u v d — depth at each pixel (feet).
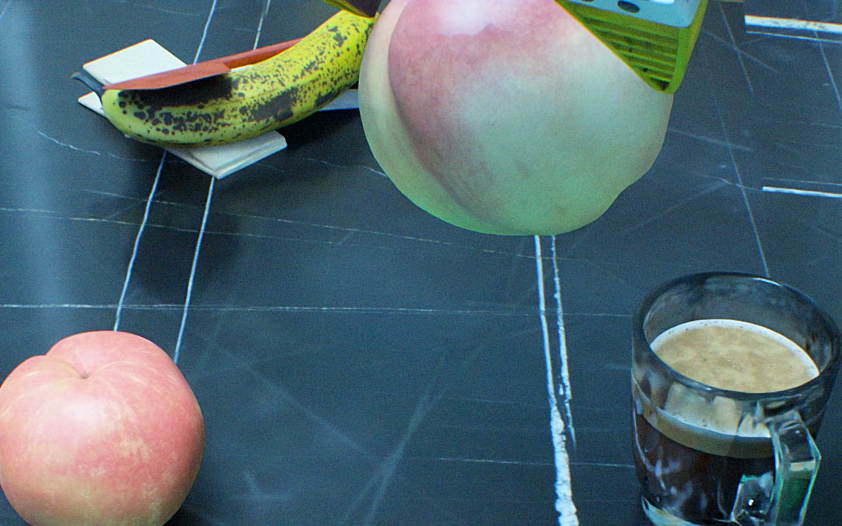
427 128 1.247
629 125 1.258
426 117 1.244
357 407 2.309
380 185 2.758
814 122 2.939
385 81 1.292
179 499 2.028
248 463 2.220
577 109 1.229
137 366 1.998
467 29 1.220
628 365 2.379
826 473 2.196
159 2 3.330
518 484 2.185
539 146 1.239
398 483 2.187
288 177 2.780
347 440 2.255
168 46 3.170
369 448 2.242
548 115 1.227
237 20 3.254
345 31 2.874
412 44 1.244
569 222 1.310
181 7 3.308
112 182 2.777
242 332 2.444
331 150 2.849
